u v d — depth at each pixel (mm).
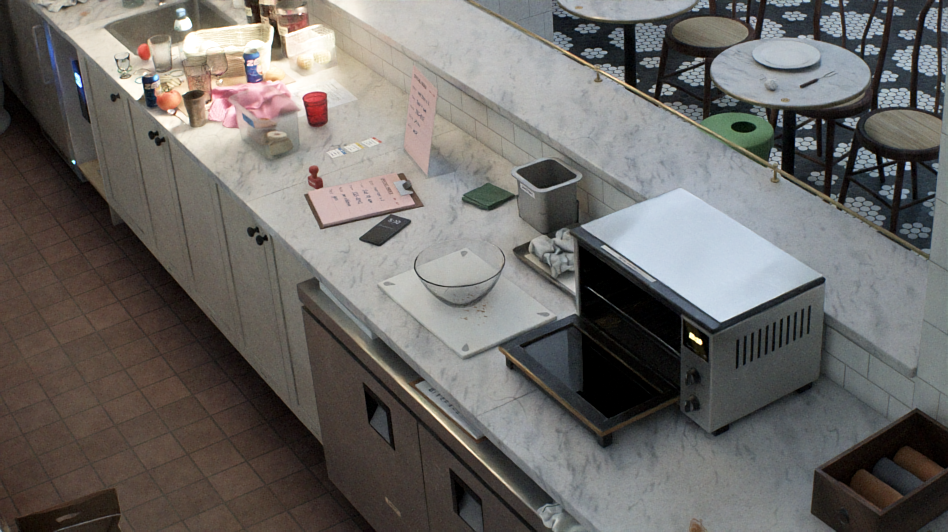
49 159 6984
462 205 4465
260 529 4681
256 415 5188
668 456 3424
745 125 6152
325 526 4676
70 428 5185
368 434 4242
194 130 5025
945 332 3200
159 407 5261
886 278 3637
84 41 5789
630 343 3759
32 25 6474
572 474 3396
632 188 4099
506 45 4964
